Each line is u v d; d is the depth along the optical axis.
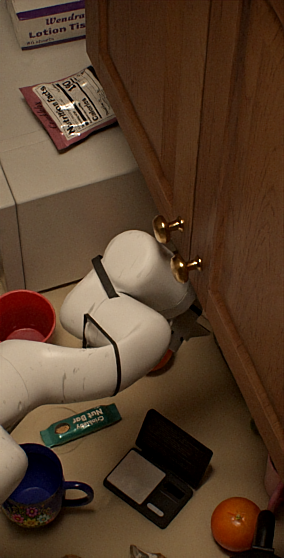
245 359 1.429
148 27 1.408
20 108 2.006
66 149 1.965
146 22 1.410
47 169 1.944
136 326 1.511
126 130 1.651
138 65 1.499
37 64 2.055
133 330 1.506
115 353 1.472
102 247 2.088
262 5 1.064
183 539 1.920
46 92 1.978
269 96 1.098
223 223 1.367
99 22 1.626
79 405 2.035
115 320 1.525
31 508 1.839
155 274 1.546
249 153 1.196
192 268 1.481
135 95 1.555
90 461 1.985
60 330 2.108
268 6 1.055
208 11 1.188
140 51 1.471
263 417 1.413
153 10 1.369
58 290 2.148
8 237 1.976
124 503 1.949
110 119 1.960
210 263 1.441
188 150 1.392
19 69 2.049
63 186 1.928
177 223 1.509
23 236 1.986
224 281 1.425
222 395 2.048
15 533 1.921
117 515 1.938
